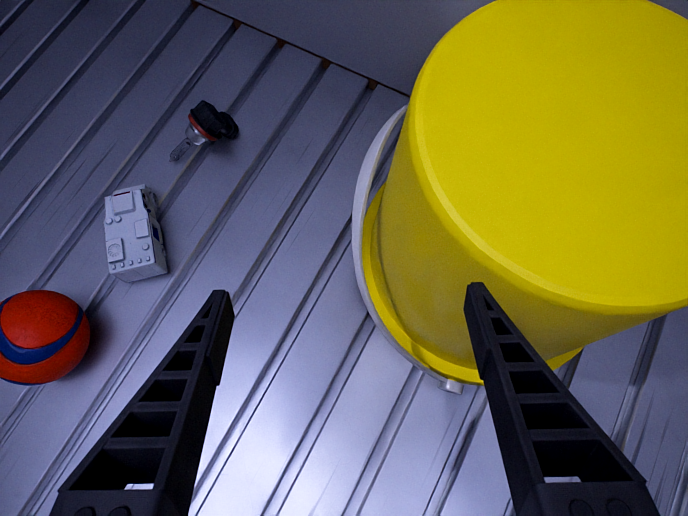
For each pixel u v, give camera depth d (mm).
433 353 317
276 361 368
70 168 407
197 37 450
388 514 324
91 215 401
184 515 116
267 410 345
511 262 171
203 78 436
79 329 325
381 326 278
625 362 356
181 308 369
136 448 113
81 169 406
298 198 405
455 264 193
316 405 346
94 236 387
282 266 379
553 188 180
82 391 349
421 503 326
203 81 435
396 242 246
